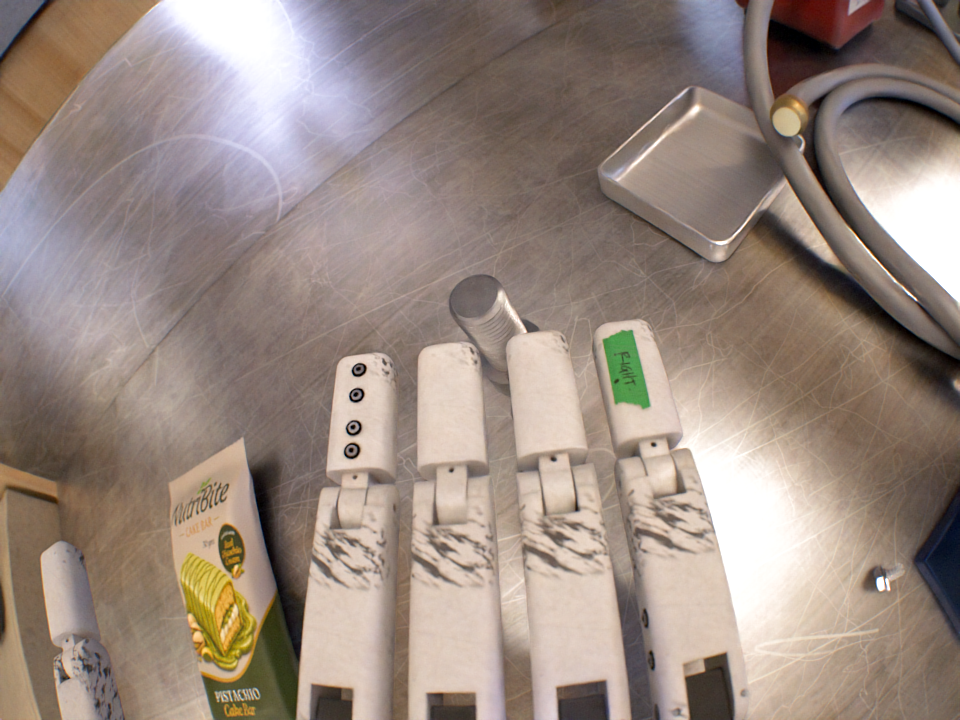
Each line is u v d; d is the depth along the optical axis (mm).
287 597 200
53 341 259
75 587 75
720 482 156
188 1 174
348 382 100
